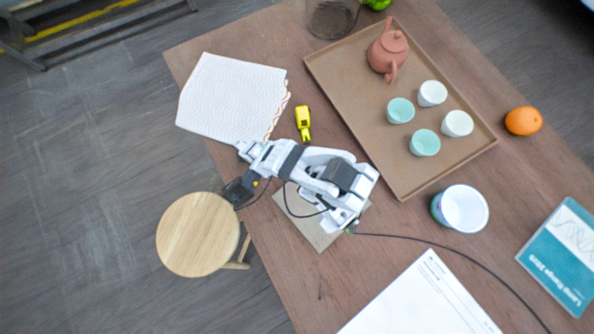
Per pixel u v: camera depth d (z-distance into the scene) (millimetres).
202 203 766
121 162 1262
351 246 460
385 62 514
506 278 447
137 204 1200
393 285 440
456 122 519
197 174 1249
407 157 510
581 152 1316
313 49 594
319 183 230
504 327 423
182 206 762
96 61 1446
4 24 1517
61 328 1040
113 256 1128
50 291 1081
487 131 519
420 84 564
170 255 719
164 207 1197
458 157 512
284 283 439
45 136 1299
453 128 525
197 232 742
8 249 1130
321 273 445
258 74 568
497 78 577
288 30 610
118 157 1270
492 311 431
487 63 589
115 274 1105
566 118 1376
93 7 1568
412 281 442
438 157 511
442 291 438
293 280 441
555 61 1493
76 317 1053
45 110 1345
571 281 440
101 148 1284
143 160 1267
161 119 1338
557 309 433
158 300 1077
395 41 494
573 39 1546
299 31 610
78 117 1335
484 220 419
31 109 1345
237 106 540
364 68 575
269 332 1046
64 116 1336
